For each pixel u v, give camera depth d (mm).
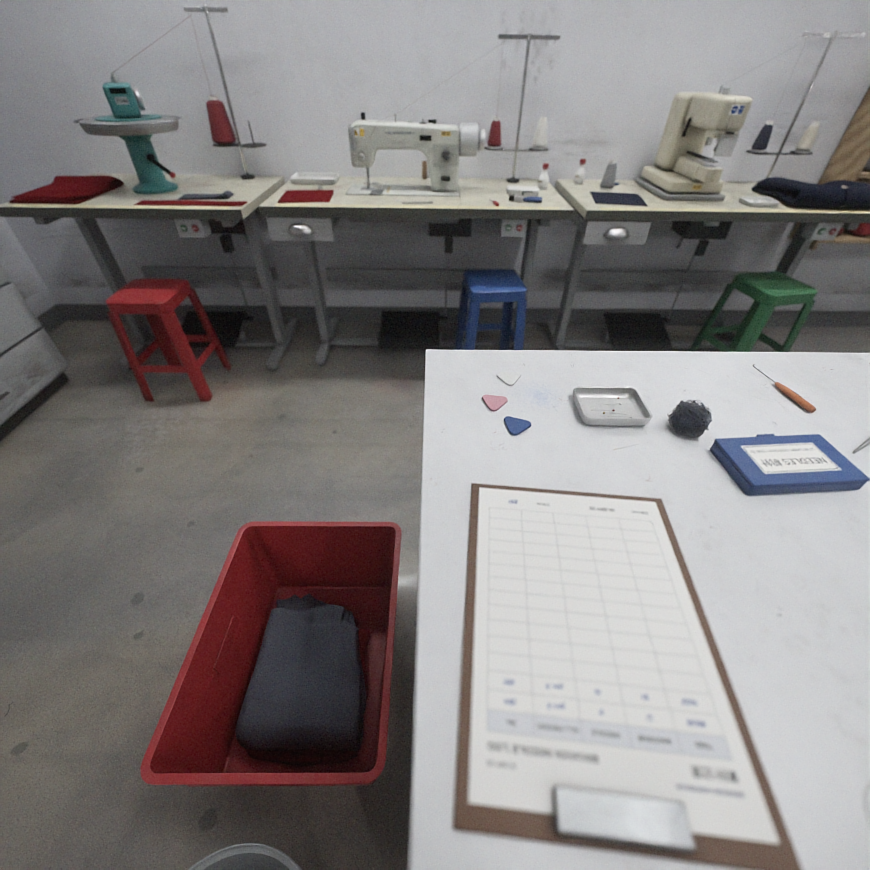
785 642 387
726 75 1767
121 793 902
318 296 2066
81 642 1131
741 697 353
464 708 342
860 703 351
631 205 1661
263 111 1839
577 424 615
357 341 2242
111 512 1452
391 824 870
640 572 434
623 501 503
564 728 332
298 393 1976
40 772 926
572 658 371
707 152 1948
